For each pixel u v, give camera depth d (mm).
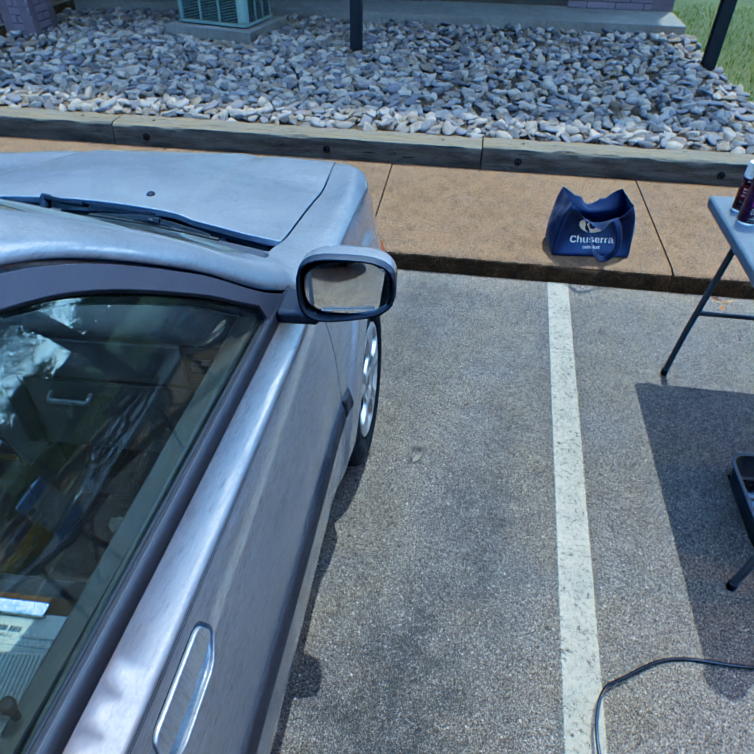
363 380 2002
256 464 998
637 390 2562
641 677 1681
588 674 1685
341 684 1657
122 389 1328
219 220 1591
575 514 2086
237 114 4247
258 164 2156
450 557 1954
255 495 987
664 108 4513
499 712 1609
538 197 3709
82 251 764
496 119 4364
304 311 1168
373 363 2210
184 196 1696
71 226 784
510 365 2673
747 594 1872
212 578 837
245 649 934
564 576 1909
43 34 5852
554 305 3024
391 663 1700
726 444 2339
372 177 3894
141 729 668
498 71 5187
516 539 2008
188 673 757
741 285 3056
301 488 1221
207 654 832
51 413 1407
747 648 1746
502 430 2378
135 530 794
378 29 6241
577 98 4645
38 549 1594
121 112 4312
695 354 2748
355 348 1673
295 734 1563
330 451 1452
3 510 1466
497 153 3943
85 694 632
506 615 1810
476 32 6274
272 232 1563
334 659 1707
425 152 4004
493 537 2012
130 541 780
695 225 3461
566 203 3077
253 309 1153
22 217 738
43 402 1388
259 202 1747
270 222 1620
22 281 671
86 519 1670
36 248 704
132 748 651
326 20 6491
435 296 3069
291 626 1213
